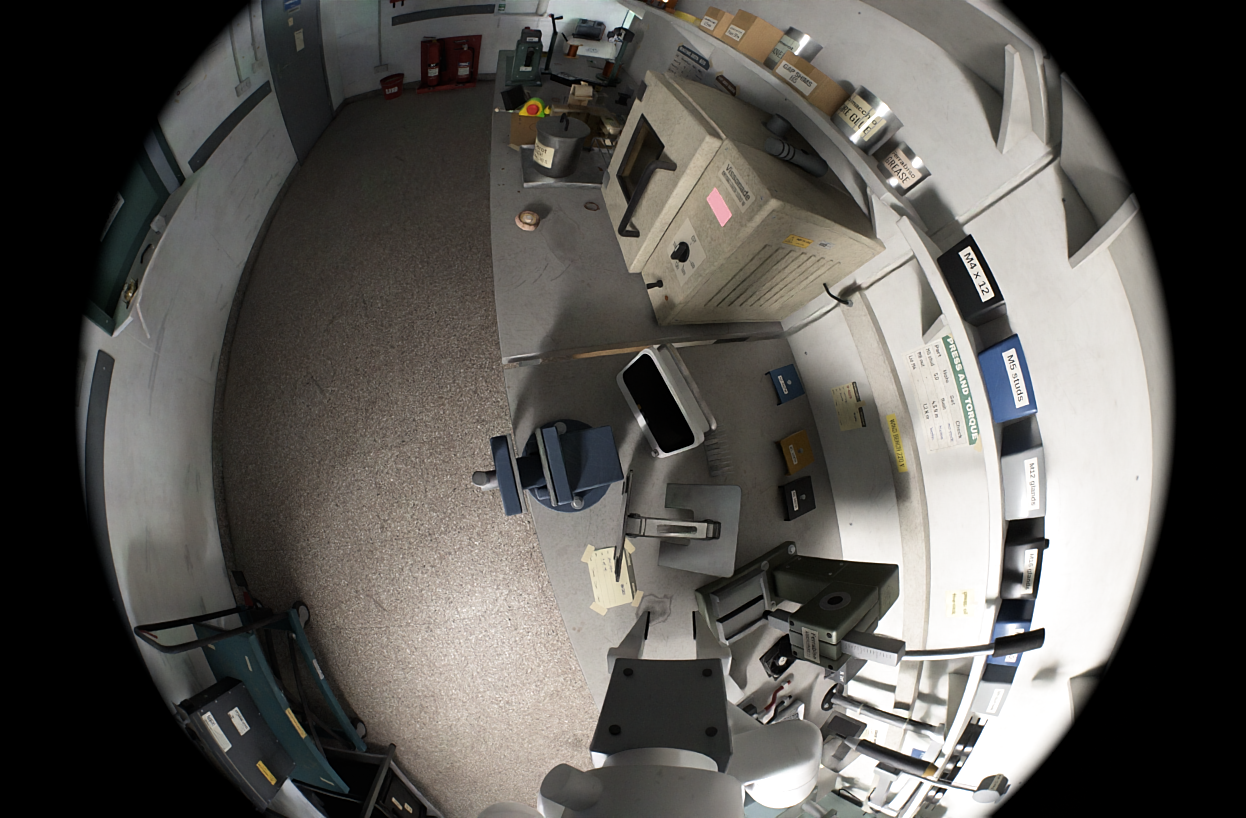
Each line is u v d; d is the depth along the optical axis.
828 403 0.667
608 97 0.899
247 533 0.697
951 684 0.230
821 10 0.228
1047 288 0.147
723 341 0.905
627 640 0.187
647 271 0.607
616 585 0.469
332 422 1.055
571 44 0.907
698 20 0.444
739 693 0.452
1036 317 0.183
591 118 0.731
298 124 0.871
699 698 0.117
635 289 0.636
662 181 0.433
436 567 1.073
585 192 0.678
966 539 0.331
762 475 0.616
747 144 0.333
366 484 1.056
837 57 0.301
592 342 0.573
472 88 1.948
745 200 0.332
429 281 1.378
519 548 1.215
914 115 0.246
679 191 0.415
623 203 0.574
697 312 0.582
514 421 0.492
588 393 0.545
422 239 1.417
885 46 0.186
